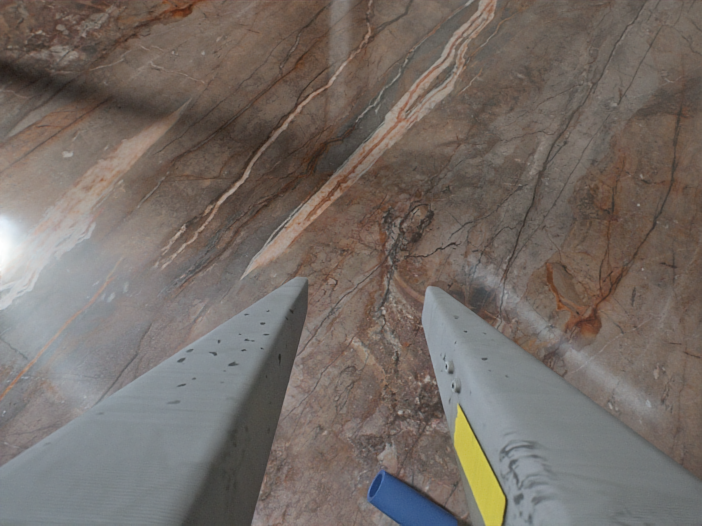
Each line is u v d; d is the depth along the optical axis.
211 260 0.235
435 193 0.265
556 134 0.292
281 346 0.079
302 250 0.242
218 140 0.270
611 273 0.249
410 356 0.221
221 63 0.299
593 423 0.058
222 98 0.285
